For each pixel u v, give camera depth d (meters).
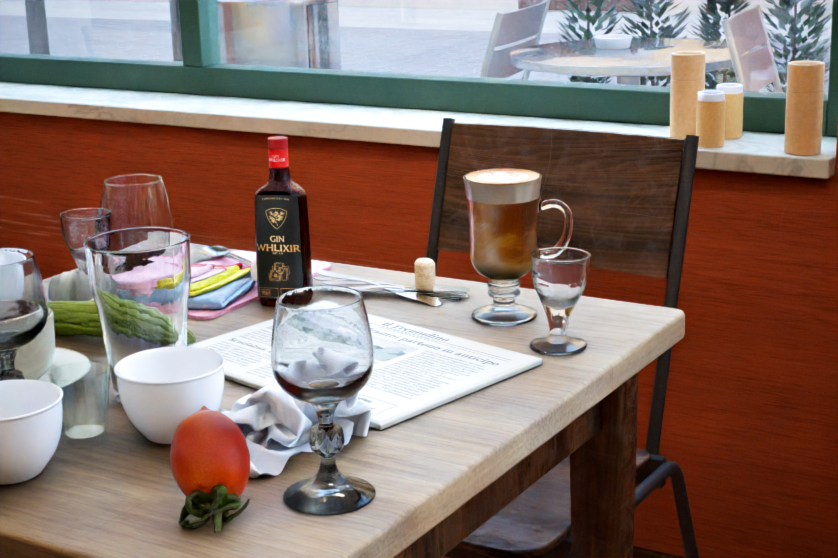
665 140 1.878
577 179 1.950
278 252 1.476
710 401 2.238
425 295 1.507
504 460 1.127
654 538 2.352
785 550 2.233
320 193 2.536
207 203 2.680
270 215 1.469
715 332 2.205
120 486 1.063
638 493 1.748
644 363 1.360
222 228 2.676
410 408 1.185
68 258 2.911
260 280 1.489
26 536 0.987
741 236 2.144
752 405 2.202
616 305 1.469
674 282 1.858
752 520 2.250
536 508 1.683
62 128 2.829
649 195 1.888
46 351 1.251
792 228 2.100
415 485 1.049
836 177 2.047
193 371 1.183
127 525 0.998
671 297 1.858
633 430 1.462
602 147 1.932
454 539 1.186
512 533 1.621
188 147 2.670
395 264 2.489
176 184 2.709
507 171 1.431
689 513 1.888
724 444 2.243
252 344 1.361
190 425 1.001
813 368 2.136
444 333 1.396
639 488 1.759
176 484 1.064
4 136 2.921
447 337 1.364
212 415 1.006
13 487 1.067
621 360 1.312
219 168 2.644
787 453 2.191
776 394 2.177
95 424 1.187
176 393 1.107
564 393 1.226
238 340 1.374
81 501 1.039
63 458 1.119
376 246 2.501
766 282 2.141
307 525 0.990
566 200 1.957
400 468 1.080
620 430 1.432
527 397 1.219
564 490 1.730
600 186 1.931
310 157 2.528
